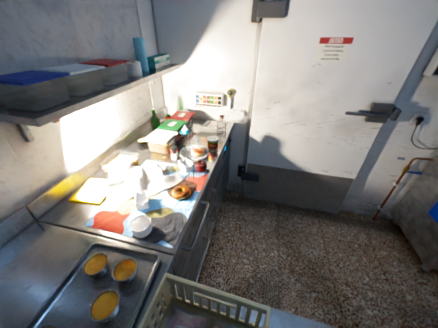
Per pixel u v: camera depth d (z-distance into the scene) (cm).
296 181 201.2
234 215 209.2
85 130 116.5
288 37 141.8
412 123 157.6
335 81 148.7
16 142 85.3
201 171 122.4
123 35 135.2
